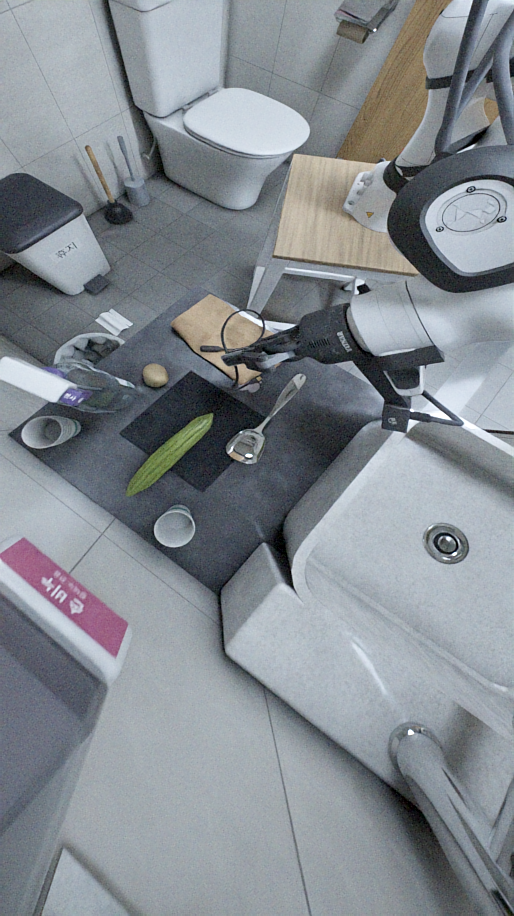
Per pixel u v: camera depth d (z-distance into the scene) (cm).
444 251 20.3
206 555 44.9
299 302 140.9
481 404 126.9
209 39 108.6
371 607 41.4
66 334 132.5
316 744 29.6
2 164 107.6
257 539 45.7
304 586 34.2
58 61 96.4
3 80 90.4
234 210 158.2
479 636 41.2
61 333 132.6
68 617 15.6
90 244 117.8
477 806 24.6
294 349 31.4
